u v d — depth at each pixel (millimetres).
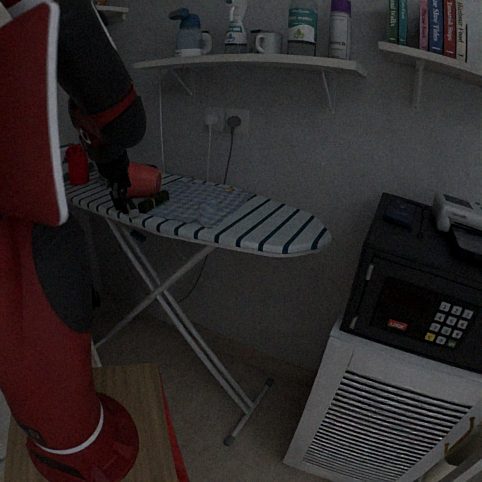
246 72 914
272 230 758
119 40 1078
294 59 649
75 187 1010
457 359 526
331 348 630
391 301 557
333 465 840
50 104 155
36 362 259
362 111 800
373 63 716
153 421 467
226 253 1279
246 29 839
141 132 475
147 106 1162
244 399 1236
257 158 1036
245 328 1412
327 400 704
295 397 1317
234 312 1402
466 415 513
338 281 1078
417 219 661
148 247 1513
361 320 614
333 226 1004
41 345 260
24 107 152
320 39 754
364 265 561
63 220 198
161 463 398
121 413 457
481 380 488
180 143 1162
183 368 1442
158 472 383
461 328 496
